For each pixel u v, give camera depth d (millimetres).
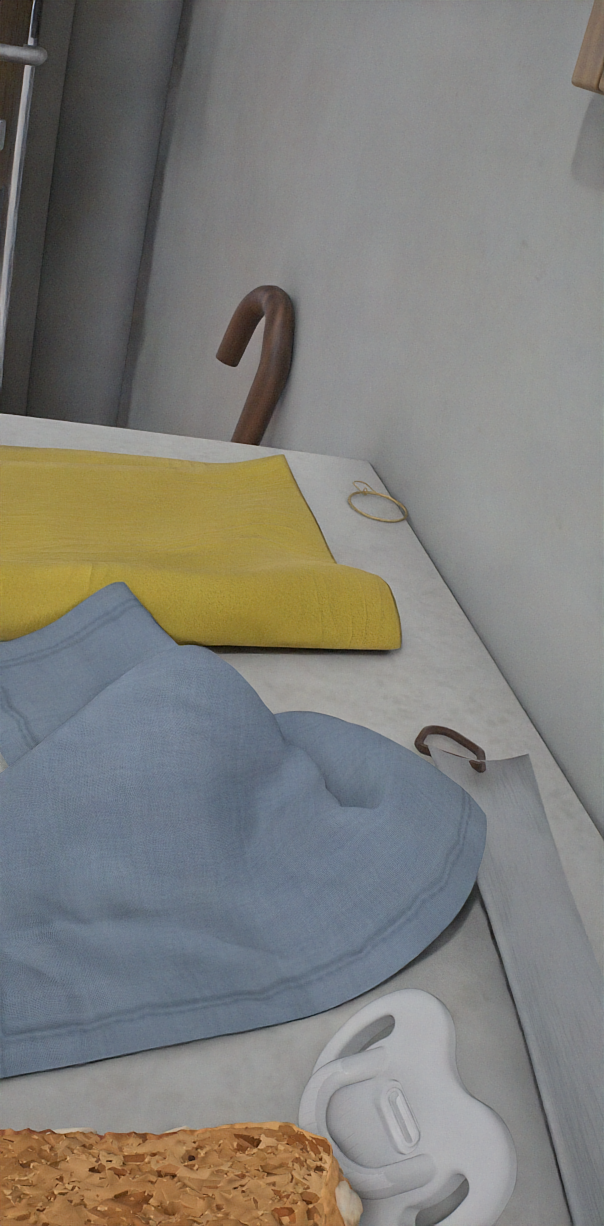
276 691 346
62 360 2106
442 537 464
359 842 245
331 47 722
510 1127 217
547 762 346
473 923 271
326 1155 157
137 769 250
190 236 1349
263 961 242
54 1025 212
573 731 344
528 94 408
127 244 2004
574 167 368
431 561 467
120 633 317
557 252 378
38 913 237
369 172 610
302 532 439
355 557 451
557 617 360
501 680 387
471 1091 223
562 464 365
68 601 323
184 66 1632
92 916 240
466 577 436
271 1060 219
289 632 357
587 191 358
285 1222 147
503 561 404
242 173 1022
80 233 1972
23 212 1912
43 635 319
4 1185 140
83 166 1903
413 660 385
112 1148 150
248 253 953
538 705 368
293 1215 147
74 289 2031
